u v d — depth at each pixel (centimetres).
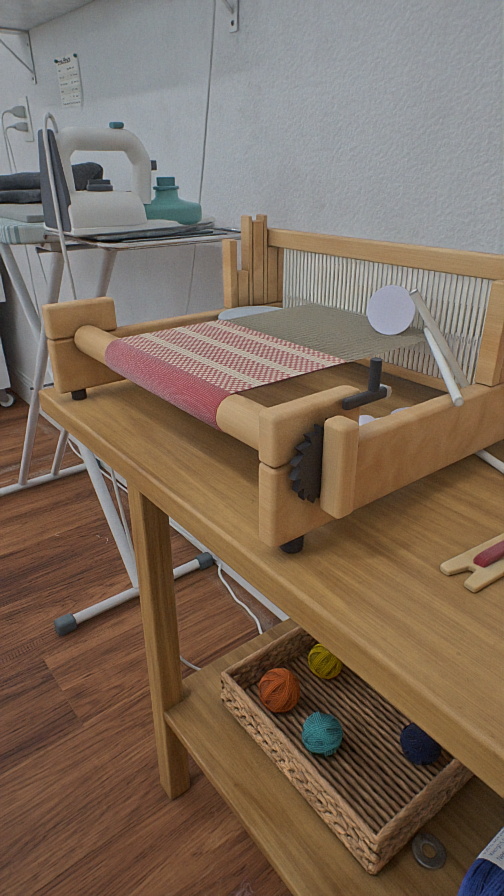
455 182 76.1
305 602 37.2
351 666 35.1
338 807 72.1
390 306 59.7
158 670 87.3
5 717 116.4
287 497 38.5
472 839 74.5
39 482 197.3
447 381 49.1
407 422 44.2
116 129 84.0
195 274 130.3
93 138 81.9
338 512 38.0
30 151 184.9
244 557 41.9
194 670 126.5
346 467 36.6
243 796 79.3
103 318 66.5
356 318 67.0
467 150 73.7
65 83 153.2
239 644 133.2
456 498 48.2
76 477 204.3
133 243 80.0
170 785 99.2
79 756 108.7
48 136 77.9
